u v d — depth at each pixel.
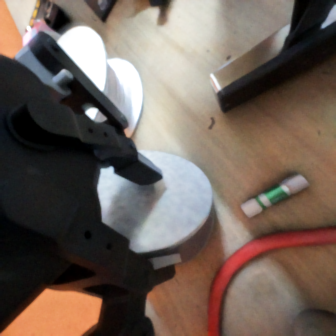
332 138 0.134
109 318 0.064
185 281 0.186
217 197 0.175
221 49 0.185
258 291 0.151
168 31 0.224
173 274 0.101
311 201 0.137
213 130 0.183
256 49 0.129
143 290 0.067
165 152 0.212
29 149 0.050
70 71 0.081
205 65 0.194
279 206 0.148
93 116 0.184
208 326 0.161
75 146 0.063
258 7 0.170
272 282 0.146
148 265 0.076
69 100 0.091
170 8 0.225
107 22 0.292
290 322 0.139
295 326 0.134
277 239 0.138
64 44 0.227
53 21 0.330
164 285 0.198
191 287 0.182
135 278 0.066
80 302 0.187
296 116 0.147
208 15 0.197
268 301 0.147
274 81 0.140
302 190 0.141
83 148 0.068
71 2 0.357
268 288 0.148
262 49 0.127
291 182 0.135
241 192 0.164
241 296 0.157
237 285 0.160
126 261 0.059
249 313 0.153
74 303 0.183
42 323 0.159
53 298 0.174
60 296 0.179
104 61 0.181
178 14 0.218
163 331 0.195
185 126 0.201
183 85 0.206
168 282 0.196
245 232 0.160
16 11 0.513
